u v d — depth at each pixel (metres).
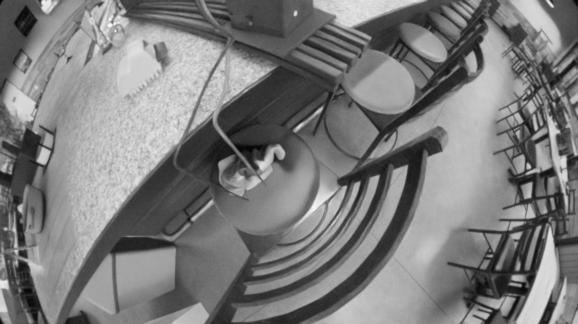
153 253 0.867
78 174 0.199
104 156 0.207
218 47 0.261
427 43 0.845
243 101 0.238
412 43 0.847
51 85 0.413
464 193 1.175
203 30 0.266
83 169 0.202
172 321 0.663
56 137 0.241
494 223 1.045
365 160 0.951
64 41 1.542
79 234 0.163
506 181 1.161
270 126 0.667
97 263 0.181
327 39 0.216
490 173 1.209
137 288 0.654
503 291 0.478
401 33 0.888
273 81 0.251
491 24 2.773
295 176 0.604
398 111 0.706
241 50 0.253
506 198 1.102
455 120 1.403
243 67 0.240
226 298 0.261
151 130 0.215
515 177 1.047
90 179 0.195
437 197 1.186
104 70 0.293
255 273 1.083
